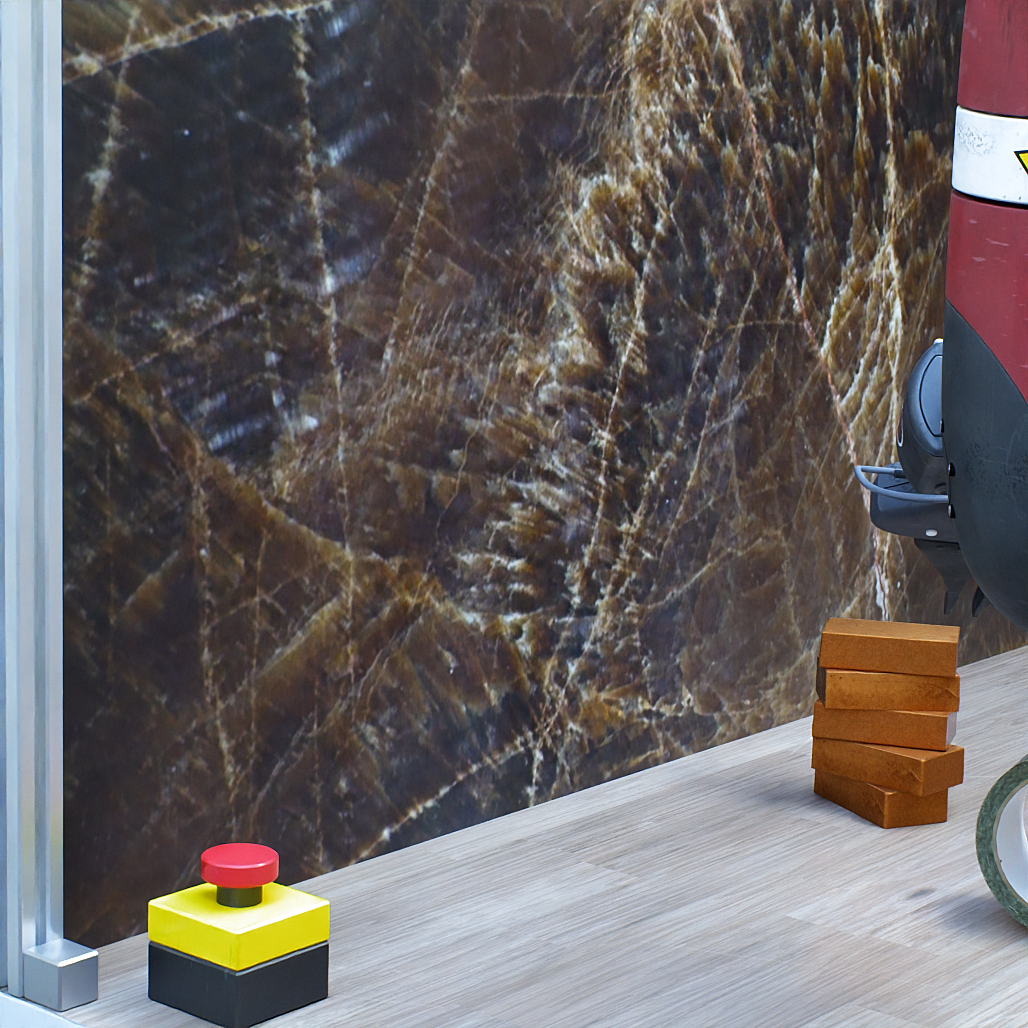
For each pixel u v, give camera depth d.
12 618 1.221
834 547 1.881
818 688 1.643
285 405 1.388
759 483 1.786
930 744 1.605
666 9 1.619
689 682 1.750
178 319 1.315
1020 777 1.390
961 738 1.834
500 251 1.518
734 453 1.755
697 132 1.665
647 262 1.641
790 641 1.850
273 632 1.406
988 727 1.870
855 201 1.837
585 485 1.620
